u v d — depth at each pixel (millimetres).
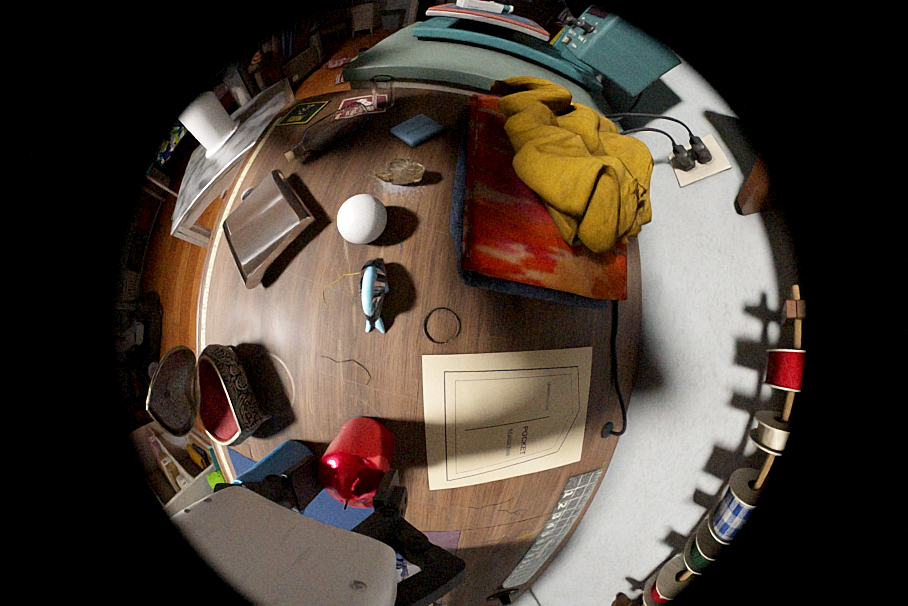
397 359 183
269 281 156
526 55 151
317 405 168
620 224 109
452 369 190
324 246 168
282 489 73
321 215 166
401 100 175
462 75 158
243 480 67
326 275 169
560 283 146
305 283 165
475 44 152
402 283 183
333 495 108
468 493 197
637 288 243
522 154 102
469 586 203
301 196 160
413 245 184
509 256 133
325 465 109
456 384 191
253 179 141
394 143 177
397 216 181
